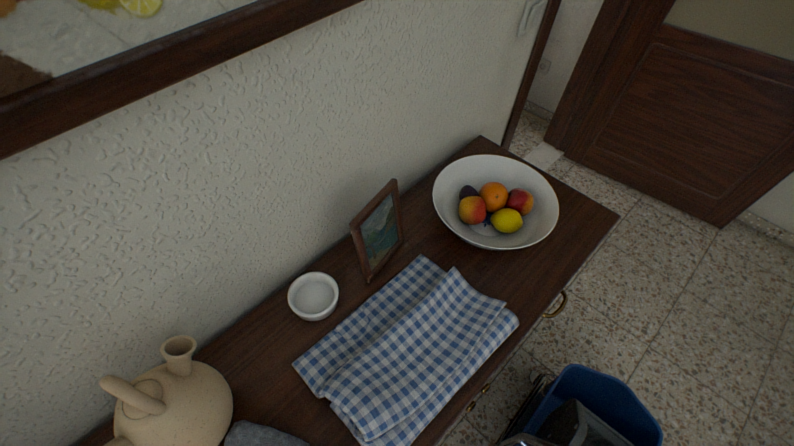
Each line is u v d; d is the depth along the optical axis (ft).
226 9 1.400
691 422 4.842
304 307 2.688
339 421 2.298
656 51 5.523
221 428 1.971
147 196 1.667
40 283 1.553
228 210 2.059
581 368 3.902
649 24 5.370
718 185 6.160
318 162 2.363
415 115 2.848
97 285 1.750
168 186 1.712
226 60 1.471
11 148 1.151
